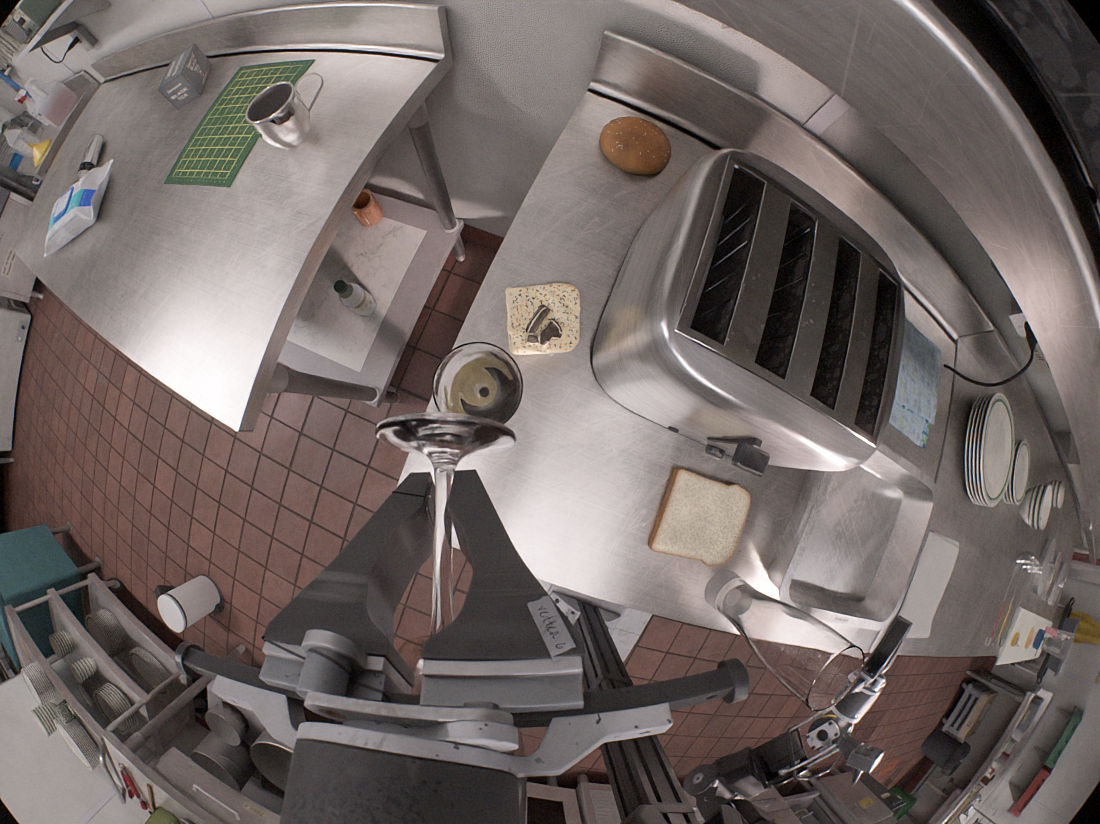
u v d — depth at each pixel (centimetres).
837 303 30.2
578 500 44.6
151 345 41.8
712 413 28.9
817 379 30.5
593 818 100.5
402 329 105.8
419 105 49.2
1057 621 97.7
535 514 44.2
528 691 7.9
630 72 40.7
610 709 7.7
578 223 45.0
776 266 26.7
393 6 35.1
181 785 42.3
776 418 26.6
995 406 45.8
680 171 46.2
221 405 43.0
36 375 108.6
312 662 7.0
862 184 38.4
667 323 26.1
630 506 45.0
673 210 28.8
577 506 44.6
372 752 5.1
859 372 27.3
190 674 7.5
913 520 45.3
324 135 44.3
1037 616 59.2
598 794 115.4
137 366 120.3
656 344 27.1
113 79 37.1
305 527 127.5
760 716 141.2
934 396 49.7
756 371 26.4
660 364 27.6
